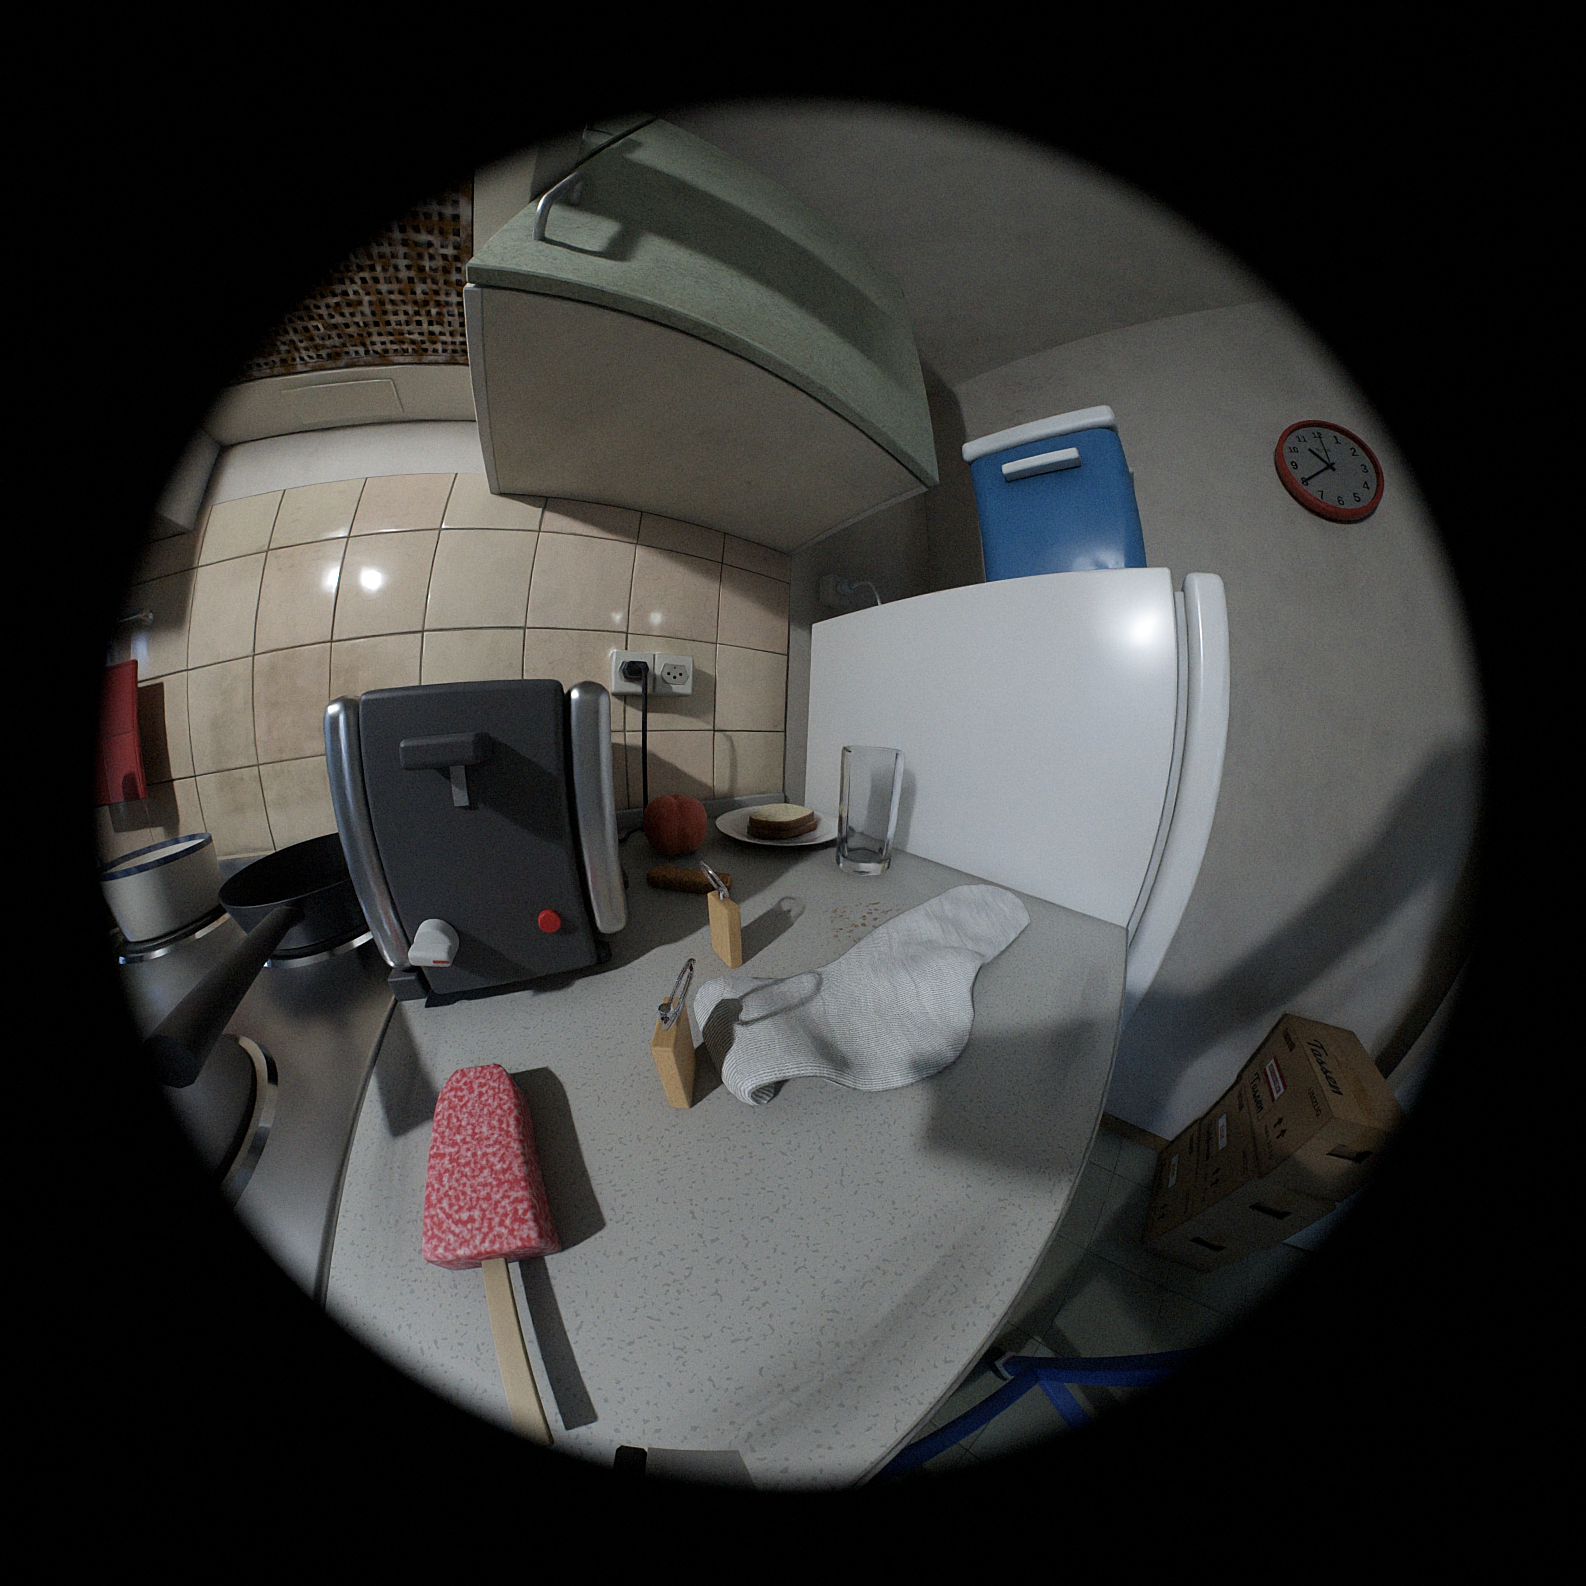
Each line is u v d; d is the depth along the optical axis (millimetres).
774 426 238
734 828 477
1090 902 251
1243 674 280
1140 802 211
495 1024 119
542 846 148
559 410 159
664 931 242
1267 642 217
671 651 479
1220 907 342
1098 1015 135
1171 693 176
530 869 145
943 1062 126
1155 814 199
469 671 304
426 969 105
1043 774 290
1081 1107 82
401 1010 94
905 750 430
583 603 380
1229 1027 256
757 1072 106
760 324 123
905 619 401
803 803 719
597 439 218
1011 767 318
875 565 725
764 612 565
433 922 107
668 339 112
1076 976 175
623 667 401
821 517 428
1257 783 281
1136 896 212
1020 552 338
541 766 142
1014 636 293
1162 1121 307
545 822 147
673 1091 101
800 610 618
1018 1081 109
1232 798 331
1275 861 240
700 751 546
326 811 184
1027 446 265
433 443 151
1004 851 331
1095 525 245
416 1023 93
